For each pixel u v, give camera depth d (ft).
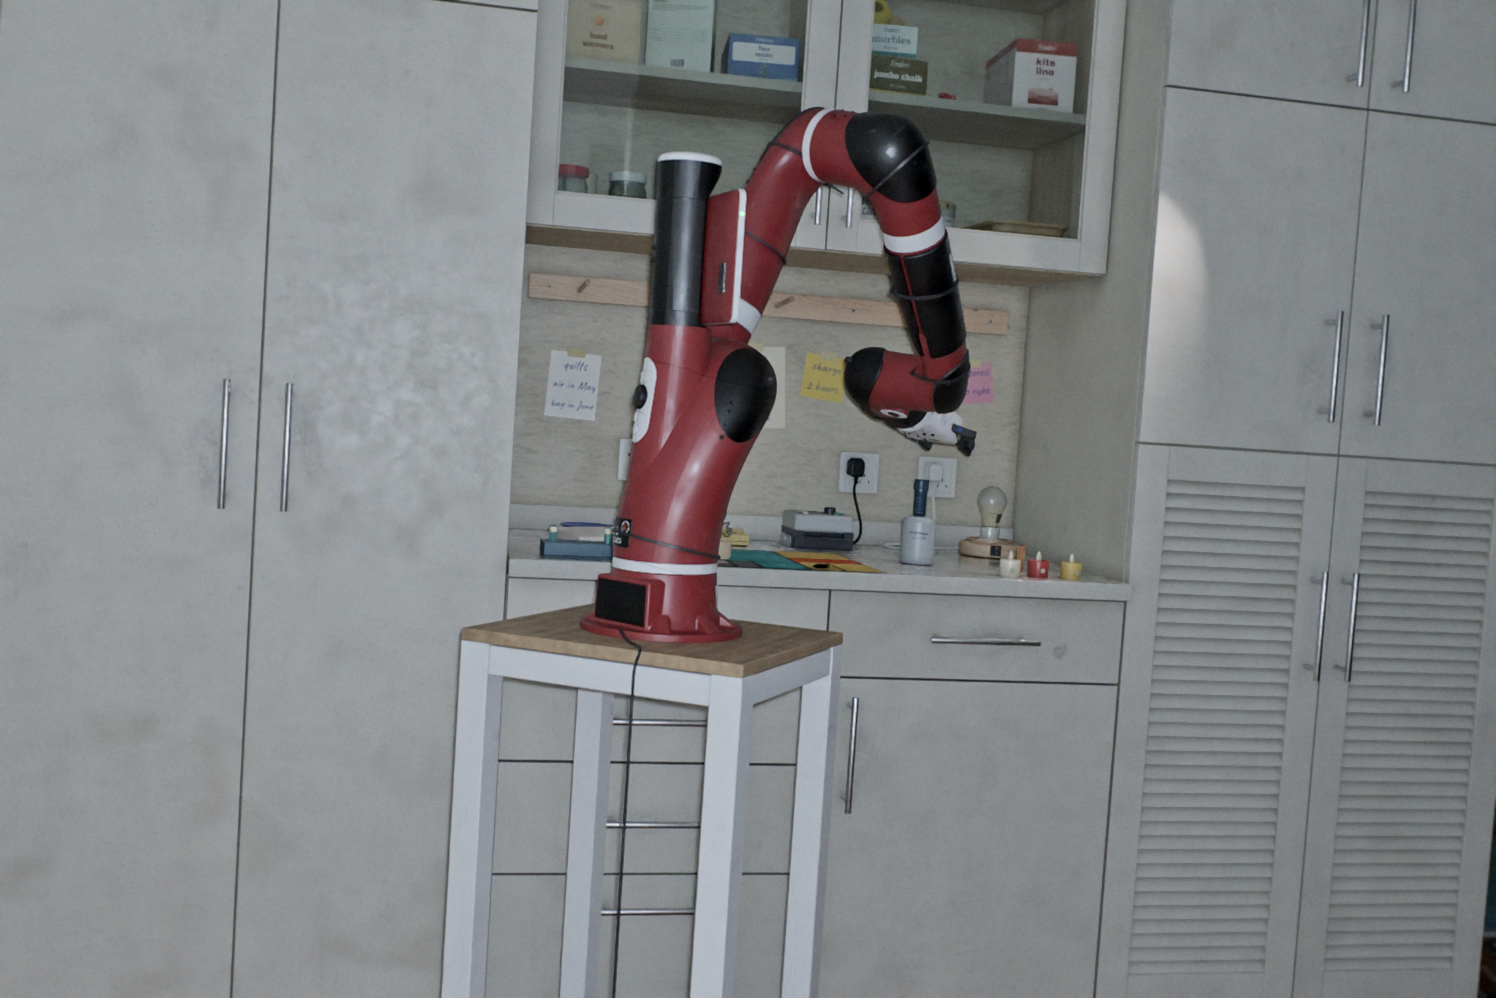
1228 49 9.129
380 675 8.321
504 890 8.541
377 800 8.361
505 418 8.372
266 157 8.022
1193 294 9.185
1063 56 9.803
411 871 8.425
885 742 8.958
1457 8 9.432
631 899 8.698
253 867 8.245
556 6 8.864
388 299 8.200
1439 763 9.773
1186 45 9.071
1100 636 9.203
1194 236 9.162
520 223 8.321
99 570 7.982
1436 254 9.513
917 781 9.016
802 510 10.283
